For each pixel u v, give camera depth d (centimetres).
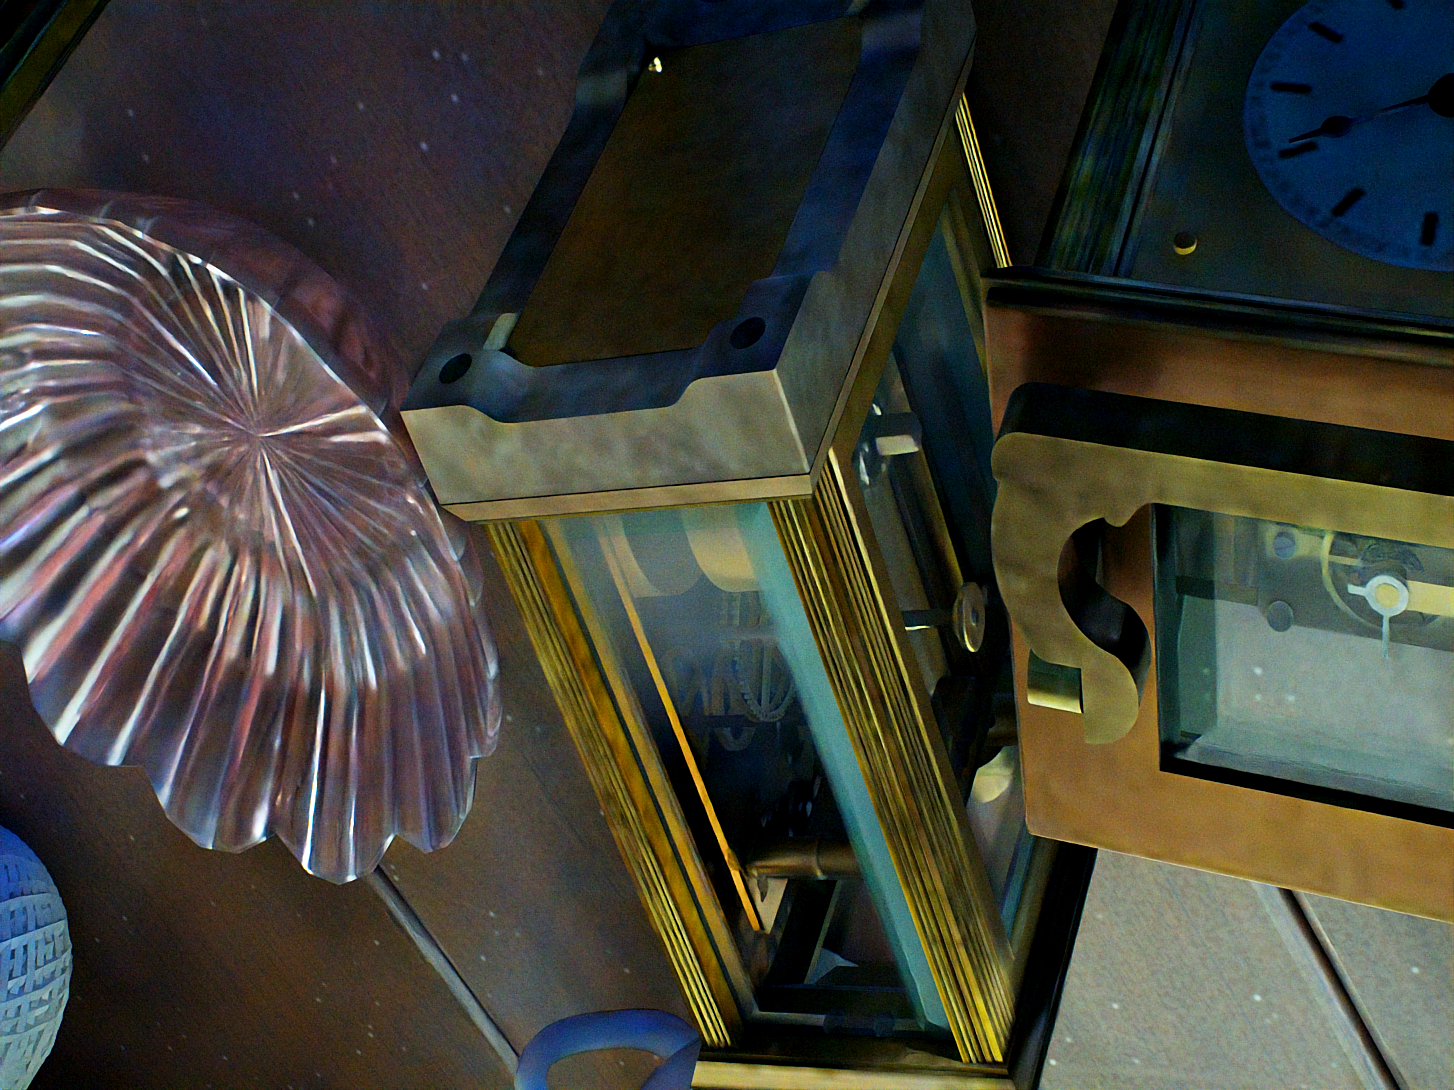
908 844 33.8
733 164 33.5
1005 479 22.6
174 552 49.9
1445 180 24.4
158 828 56.0
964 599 35.9
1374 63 25.8
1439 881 24.9
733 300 31.3
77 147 44.2
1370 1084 45.3
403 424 45.1
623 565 34.4
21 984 56.4
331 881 54.5
